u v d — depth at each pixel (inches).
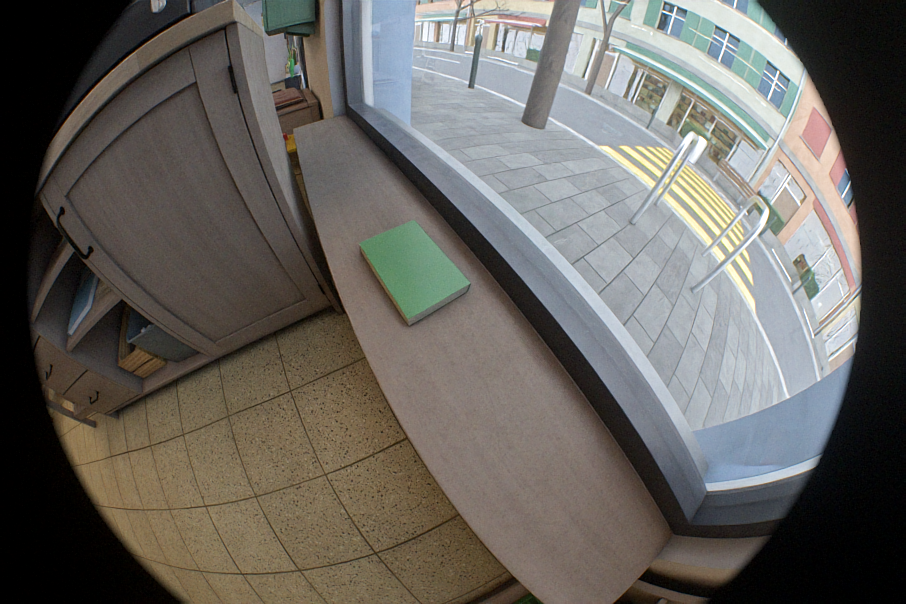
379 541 16.30
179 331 16.07
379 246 16.49
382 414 25.95
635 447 9.24
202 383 22.72
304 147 27.17
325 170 23.65
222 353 23.12
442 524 18.51
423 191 21.44
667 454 7.93
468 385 12.72
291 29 20.74
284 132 43.86
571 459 10.28
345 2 17.67
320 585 10.14
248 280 19.34
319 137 29.10
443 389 12.48
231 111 8.78
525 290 14.46
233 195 13.10
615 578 4.25
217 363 25.16
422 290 14.80
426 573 13.97
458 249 18.39
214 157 10.20
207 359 21.89
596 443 10.75
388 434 24.62
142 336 13.08
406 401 11.90
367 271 16.45
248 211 14.87
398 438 24.48
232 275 17.66
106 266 6.24
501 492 9.27
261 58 13.53
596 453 10.37
